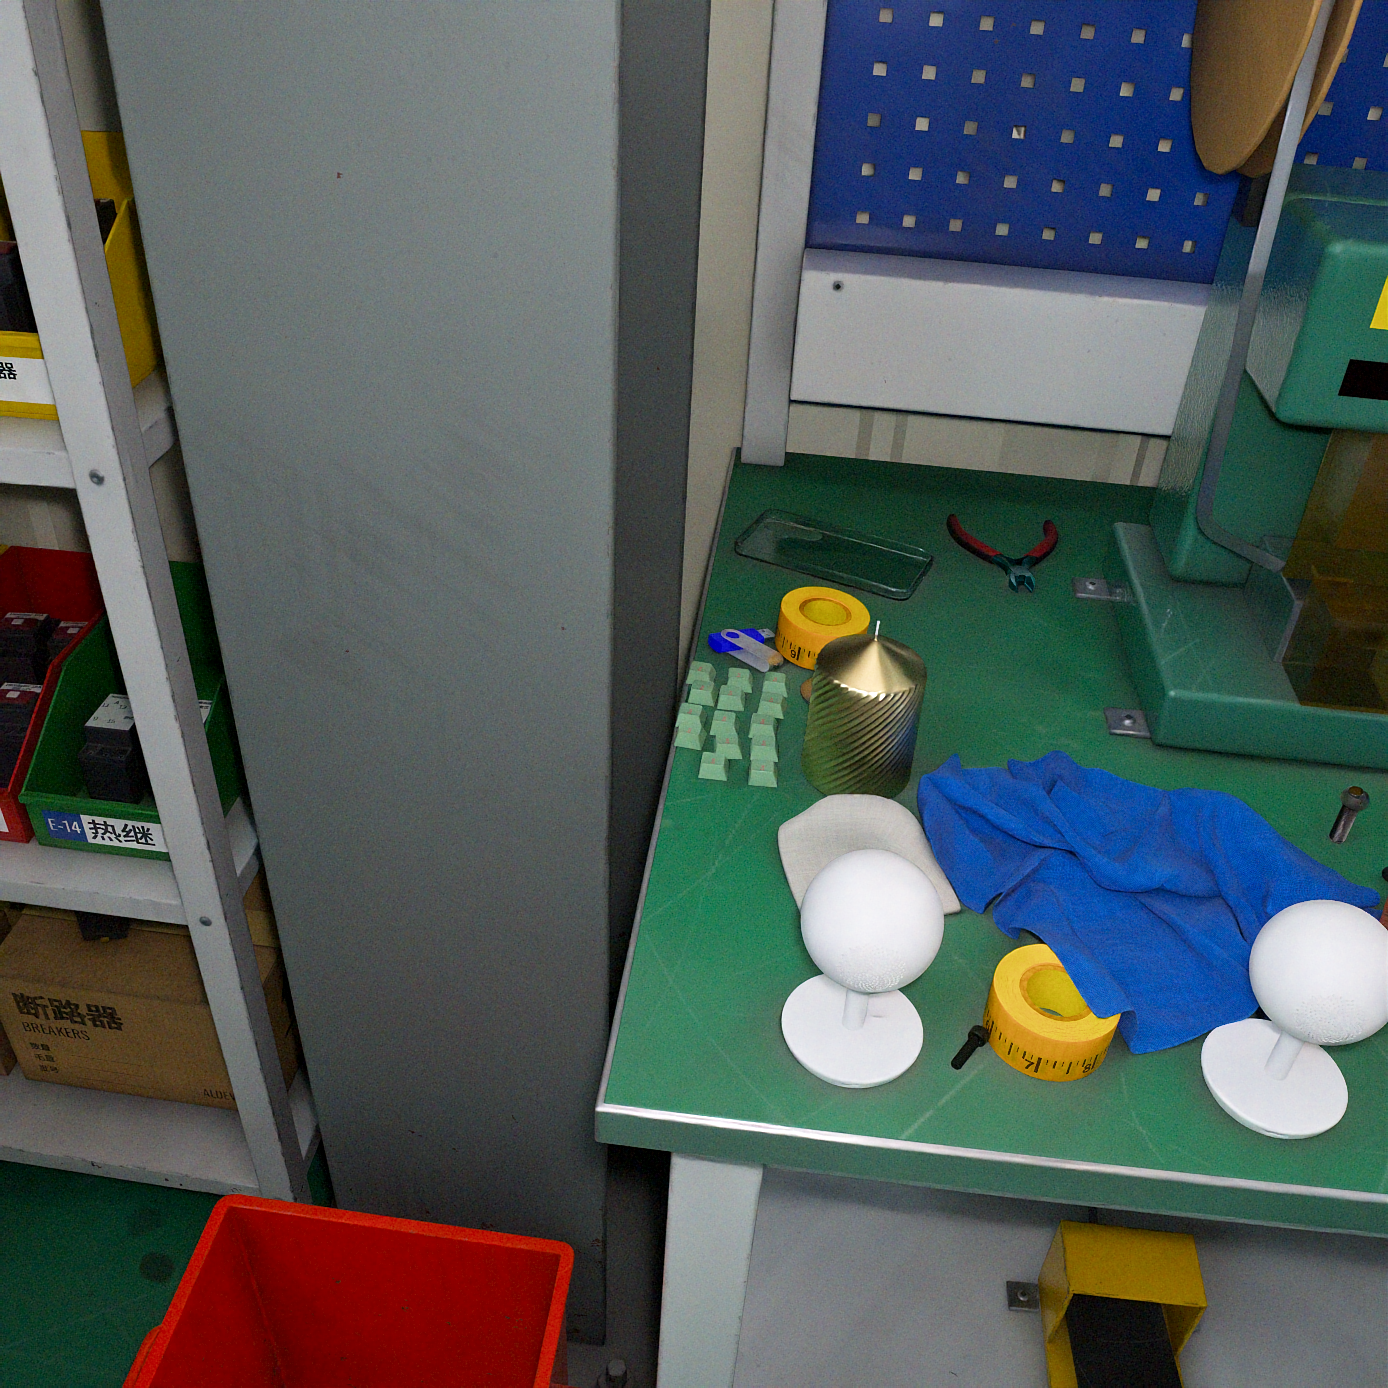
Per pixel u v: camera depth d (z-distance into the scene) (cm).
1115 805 79.0
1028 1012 62.5
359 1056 107.1
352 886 95.2
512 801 88.4
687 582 133.6
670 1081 62.1
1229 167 75.3
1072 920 71.8
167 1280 136.7
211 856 104.8
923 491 114.9
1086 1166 59.2
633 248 108.7
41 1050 138.6
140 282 92.2
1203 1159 59.6
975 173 101.6
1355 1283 121.1
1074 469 121.3
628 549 125.9
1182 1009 66.8
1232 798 75.3
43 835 112.6
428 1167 115.5
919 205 103.6
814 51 96.9
